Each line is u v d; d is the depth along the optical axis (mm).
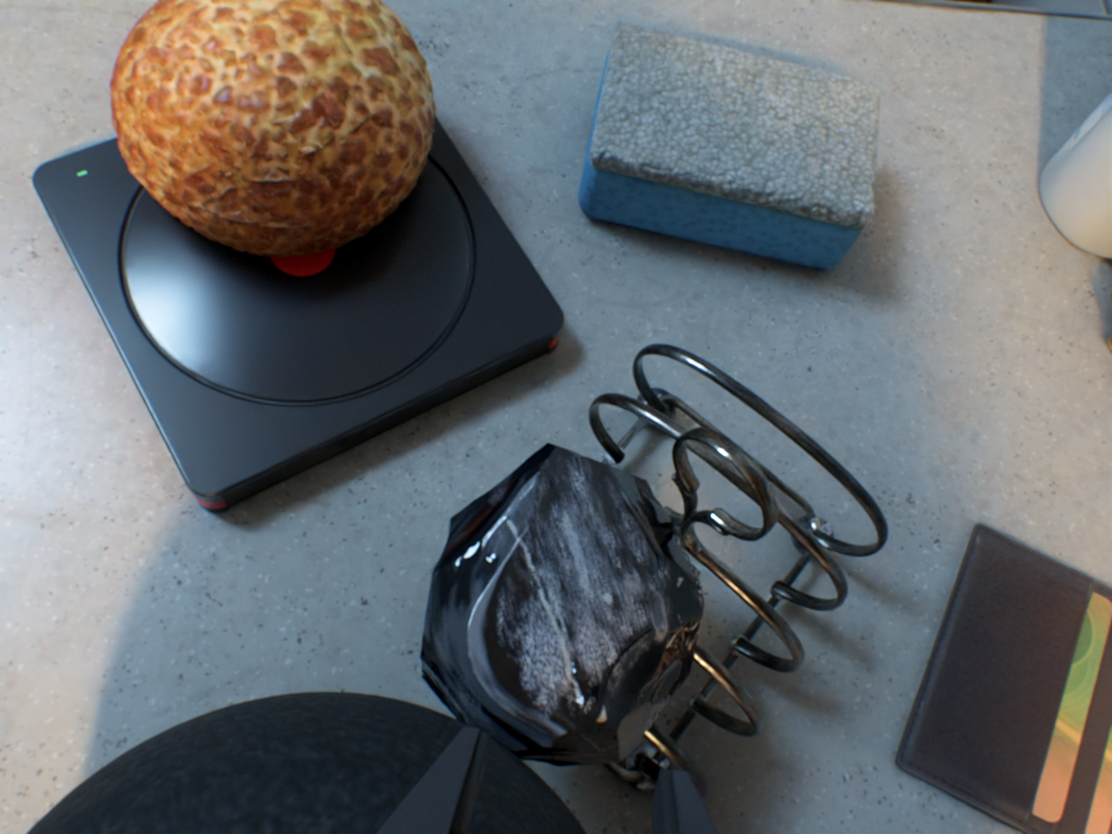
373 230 364
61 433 337
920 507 377
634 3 446
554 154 410
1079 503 388
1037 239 432
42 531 324
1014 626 360
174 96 311
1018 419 397
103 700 309
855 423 385
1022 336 412
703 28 447
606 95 372
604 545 255
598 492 261
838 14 463
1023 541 378
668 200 377
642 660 248
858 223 372
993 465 388
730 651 335
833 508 371
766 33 452
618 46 380
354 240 361
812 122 381
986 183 439
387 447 353
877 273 413
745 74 384
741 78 383
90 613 318
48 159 373
